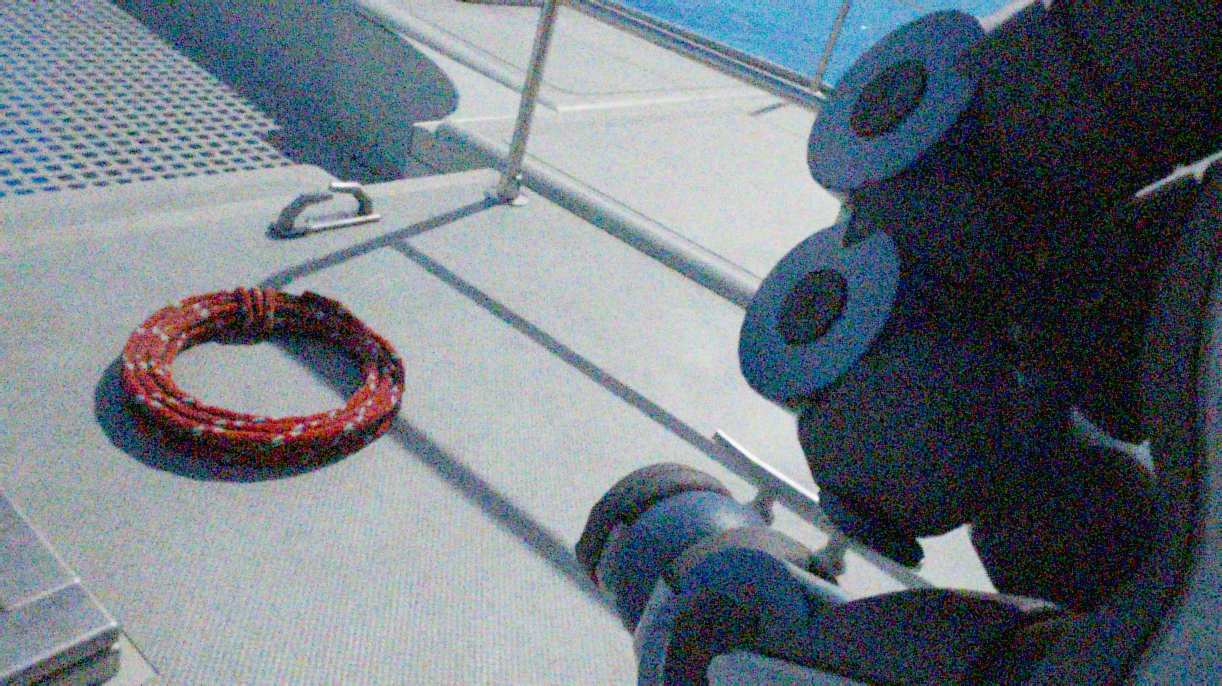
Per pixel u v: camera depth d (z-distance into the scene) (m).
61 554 0.651
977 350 0.086
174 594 0.647
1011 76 0.089
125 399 0.794
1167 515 0.065
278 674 0.614
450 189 1.414
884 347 0.087
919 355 0.085
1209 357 0.058
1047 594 0.099
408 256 1.184
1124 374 0.106
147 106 2.153
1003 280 0.093
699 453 0.969
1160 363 0.064
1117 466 0.101
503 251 1.272
